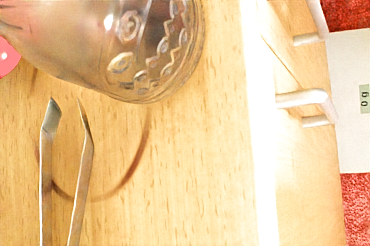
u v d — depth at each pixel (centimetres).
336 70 99.7
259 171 20.1
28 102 26.3
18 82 26.9
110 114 23.6
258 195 19.9
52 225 24.6
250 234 19.8
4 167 26.7
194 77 21.8
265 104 22.3
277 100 32.6
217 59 21.4
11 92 27.1
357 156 95.8
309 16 65.9
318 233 47.3
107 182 23.3
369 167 94.5
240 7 21.2
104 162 23.5
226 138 20.8
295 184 36.8
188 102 21.8
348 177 98.4
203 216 20.8
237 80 20.8
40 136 24.2
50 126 24.6
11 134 26.7
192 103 21.7
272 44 34.5
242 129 20.5
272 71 33.1
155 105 22.5
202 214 20.9
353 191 97.6
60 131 25.0
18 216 25.8
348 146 96.9
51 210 24.5
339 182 82.9
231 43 21.1
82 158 22.8
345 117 97.8
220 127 20.9
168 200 21.7
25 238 25.4
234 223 20.2
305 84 50.7
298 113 42.8
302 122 44.5
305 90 31.9
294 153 38.0
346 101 98.1
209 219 20.7
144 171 22.4
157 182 22.0
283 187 31.9
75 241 23.2
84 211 23.6
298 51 48.5
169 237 21.5
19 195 25.9
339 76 99.3
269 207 20.7
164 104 22.3
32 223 25.2
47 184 24.4
